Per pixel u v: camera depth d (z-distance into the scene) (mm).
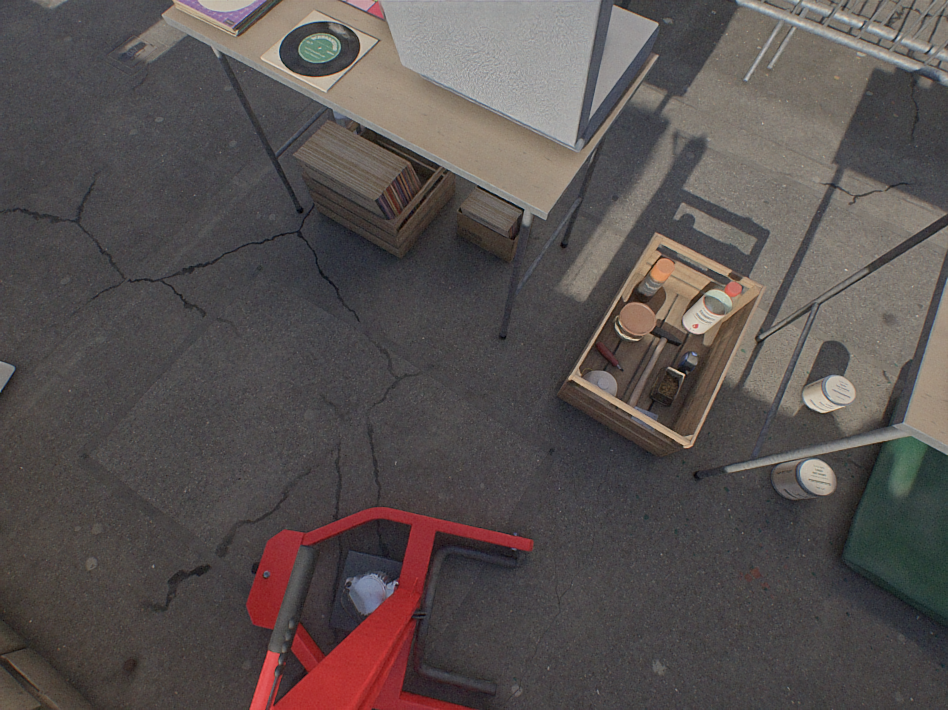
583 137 859
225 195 1743
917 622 1253
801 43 2064
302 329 1549
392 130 921
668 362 1508
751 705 1183
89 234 1676
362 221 1562
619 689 1194
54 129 1852
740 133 1872
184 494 1357
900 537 1301
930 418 679
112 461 1389
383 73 978
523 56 689
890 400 1476
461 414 1449
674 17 2120
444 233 1689
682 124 1887
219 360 1507
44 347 1518
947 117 1912
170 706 1173
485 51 726
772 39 1888
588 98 727
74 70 1970
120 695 1181
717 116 1904
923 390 694
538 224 1707
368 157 1413
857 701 1188
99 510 1339
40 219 1698
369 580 1128
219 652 1216
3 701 1048
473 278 1623
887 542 1278
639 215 1725
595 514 1346
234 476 1376
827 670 1212
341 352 1520
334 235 1683
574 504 1355
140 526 1325
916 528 1319
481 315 1572
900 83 1980
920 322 1575
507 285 1614
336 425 1434
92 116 1878
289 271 1628
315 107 1905
